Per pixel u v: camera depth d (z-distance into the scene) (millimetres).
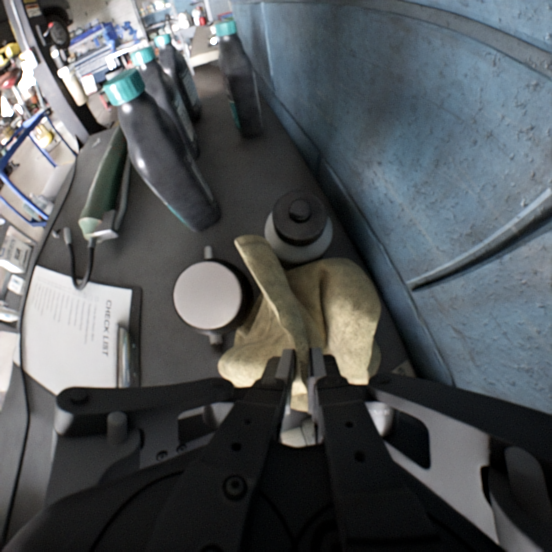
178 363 112
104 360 93
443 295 62
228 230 257
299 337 64
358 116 156
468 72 51
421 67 80
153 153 166
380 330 109
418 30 73
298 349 56
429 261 85
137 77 161
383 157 134
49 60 1493
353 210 201
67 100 1782
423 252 92
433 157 84
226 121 475
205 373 104
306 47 212
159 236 261
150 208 306
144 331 144
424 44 72
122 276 207
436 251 79
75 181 396
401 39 87
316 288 127
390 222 134
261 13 328
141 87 166
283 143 378
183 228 269
